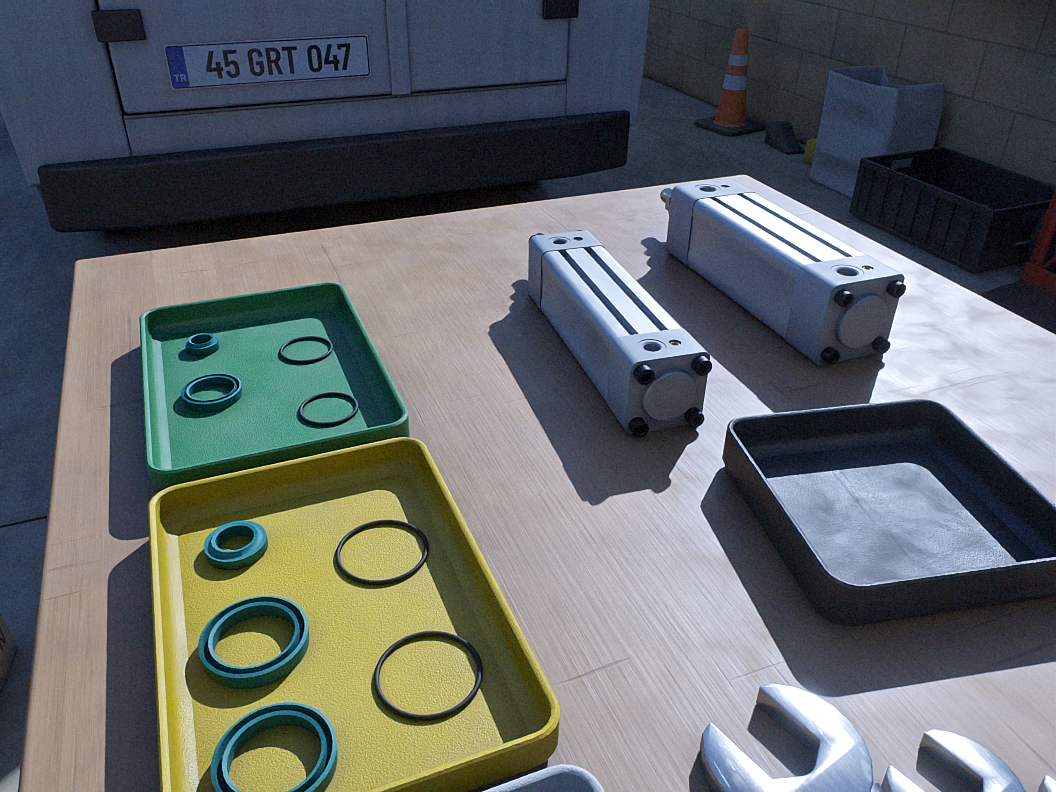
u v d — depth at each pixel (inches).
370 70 92.26
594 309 18.82
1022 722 11.94
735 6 170.07
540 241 22.05
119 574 14.15
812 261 20.34
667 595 13.91
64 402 18.55
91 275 24.11
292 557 14.32
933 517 15.40
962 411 18.70
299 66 89.38
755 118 171.01
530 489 16.20
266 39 86.92
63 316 96.43
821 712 11.60
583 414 18.41
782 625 13.40
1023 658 12.90
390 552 14.46
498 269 24.82
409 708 11.82
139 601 13.65
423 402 18.73
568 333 20.49
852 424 17.19
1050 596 13.86
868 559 14.45
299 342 20.63
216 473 15.62
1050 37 111.33
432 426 17.94
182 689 11.98
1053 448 17.56
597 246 21.87
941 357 20.74
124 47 82.75
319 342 20.65
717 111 166.93
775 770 11.26
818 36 150.33
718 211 23.17
